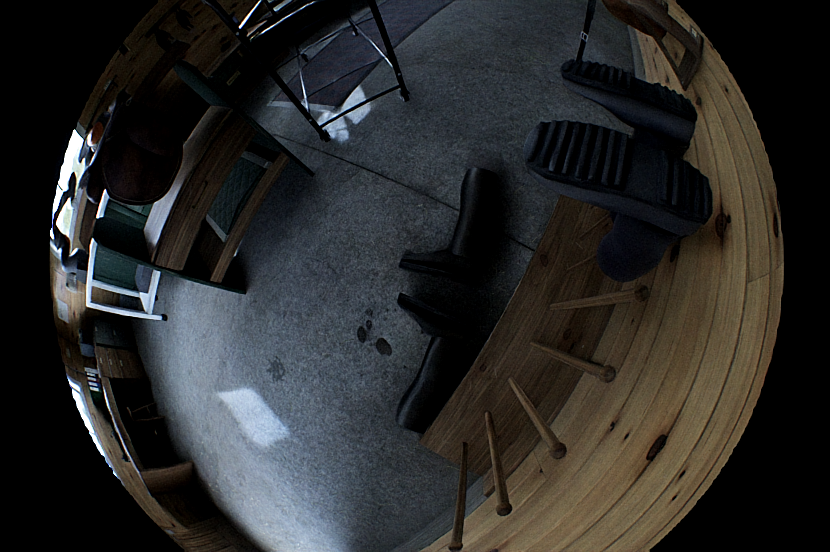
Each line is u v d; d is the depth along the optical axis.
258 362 1.018
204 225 1.069
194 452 1.007
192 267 0.868
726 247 0.184
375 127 1.155
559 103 0.982
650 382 0.297
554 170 0.270
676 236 0.222
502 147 0.990
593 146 0.249
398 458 0.805
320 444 0.875
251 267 1.139
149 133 0.373
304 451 0.879
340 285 1.006
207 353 1.111
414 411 0.739
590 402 0.463
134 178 0.397
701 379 0.162
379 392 0.881
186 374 1.134
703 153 0.271
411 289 0.942
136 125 0.307
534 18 1.188
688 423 0.139
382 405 0.868
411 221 1.000
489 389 0.734
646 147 0.209
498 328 0.771
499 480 0.337
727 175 0.173
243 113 0.701
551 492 0.341
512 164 0.964
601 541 0.103
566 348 0.707
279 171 1.004
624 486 0.179
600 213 0.768
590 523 0.168
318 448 0.872
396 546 0.675
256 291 1.100
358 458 0.832
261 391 0.984
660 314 0.364
